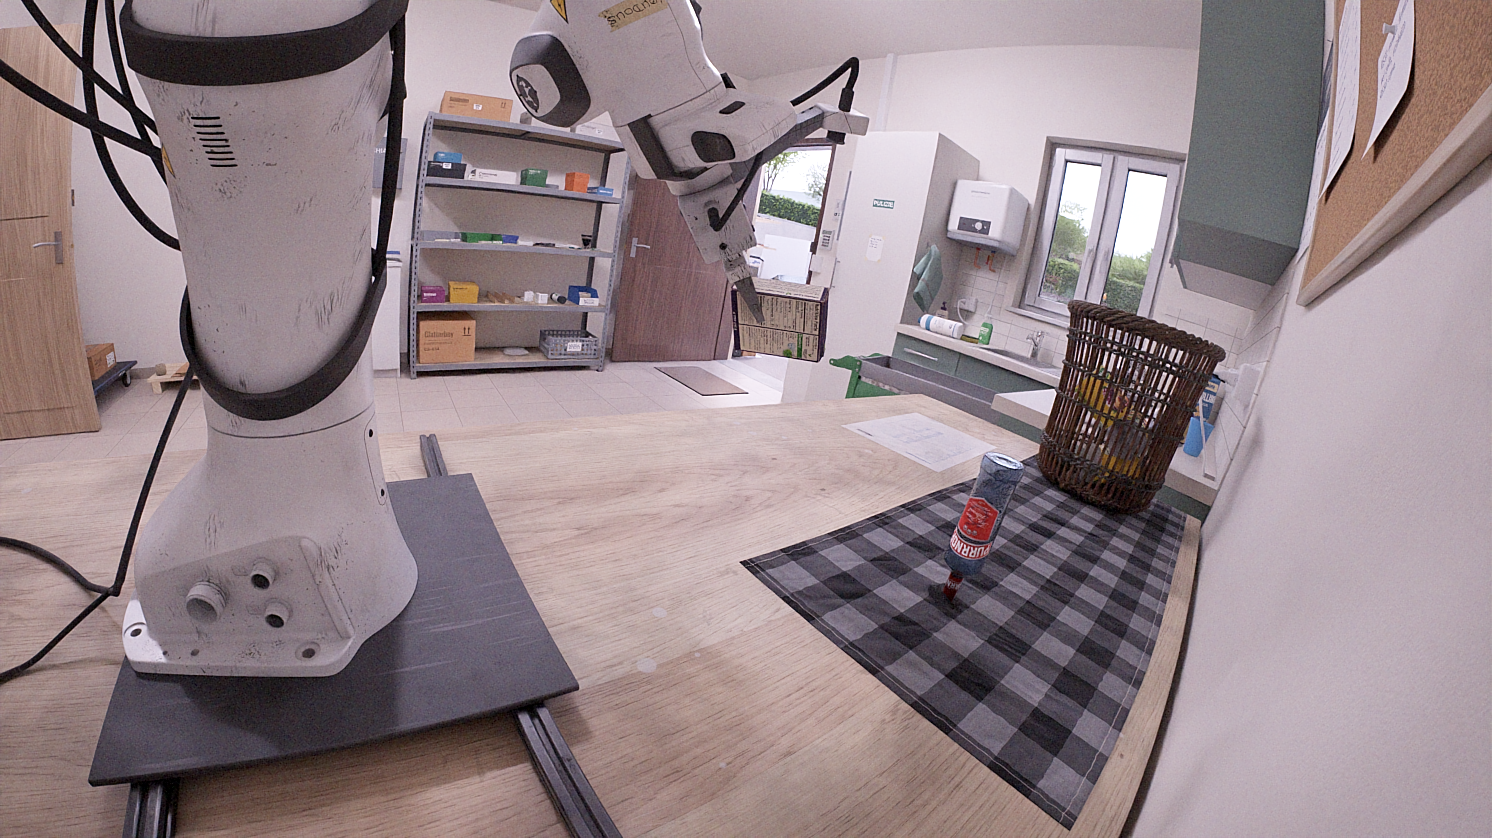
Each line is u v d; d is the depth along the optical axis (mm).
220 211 142
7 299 1002
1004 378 2146
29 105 797
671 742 273
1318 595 163
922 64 2768
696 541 497
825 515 591
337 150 163
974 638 401
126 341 2016
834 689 334
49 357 1233
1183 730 265
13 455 1079
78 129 1356
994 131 2488
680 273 4333
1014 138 2399
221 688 184
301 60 112
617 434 716
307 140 144
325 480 232
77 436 1405
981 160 2595
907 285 2594
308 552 217
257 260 167
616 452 659
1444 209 101
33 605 166
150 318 2094
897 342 2614
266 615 208
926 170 2395
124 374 1961
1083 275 2300
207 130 110
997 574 509
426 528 383
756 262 10194
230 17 88
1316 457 254
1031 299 2570
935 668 362
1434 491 88
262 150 131
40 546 208
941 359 2410
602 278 4135
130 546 205
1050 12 1764
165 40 77
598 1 242
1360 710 83
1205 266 1078
